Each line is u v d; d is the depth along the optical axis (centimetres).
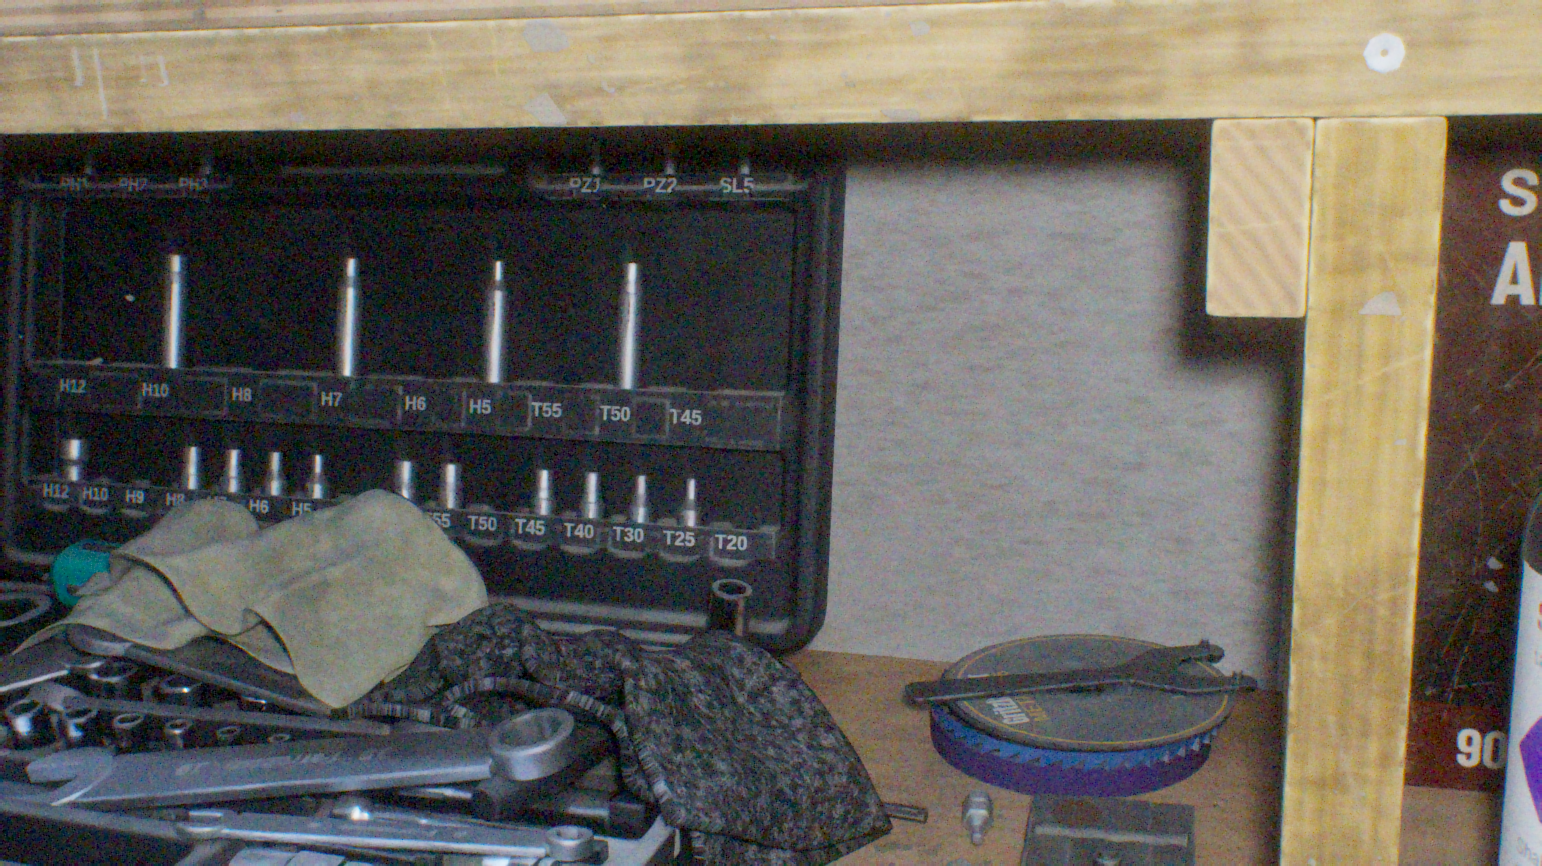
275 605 63.1
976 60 37.6
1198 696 65.5
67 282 80.2
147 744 62.2
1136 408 71.2
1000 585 75.1
